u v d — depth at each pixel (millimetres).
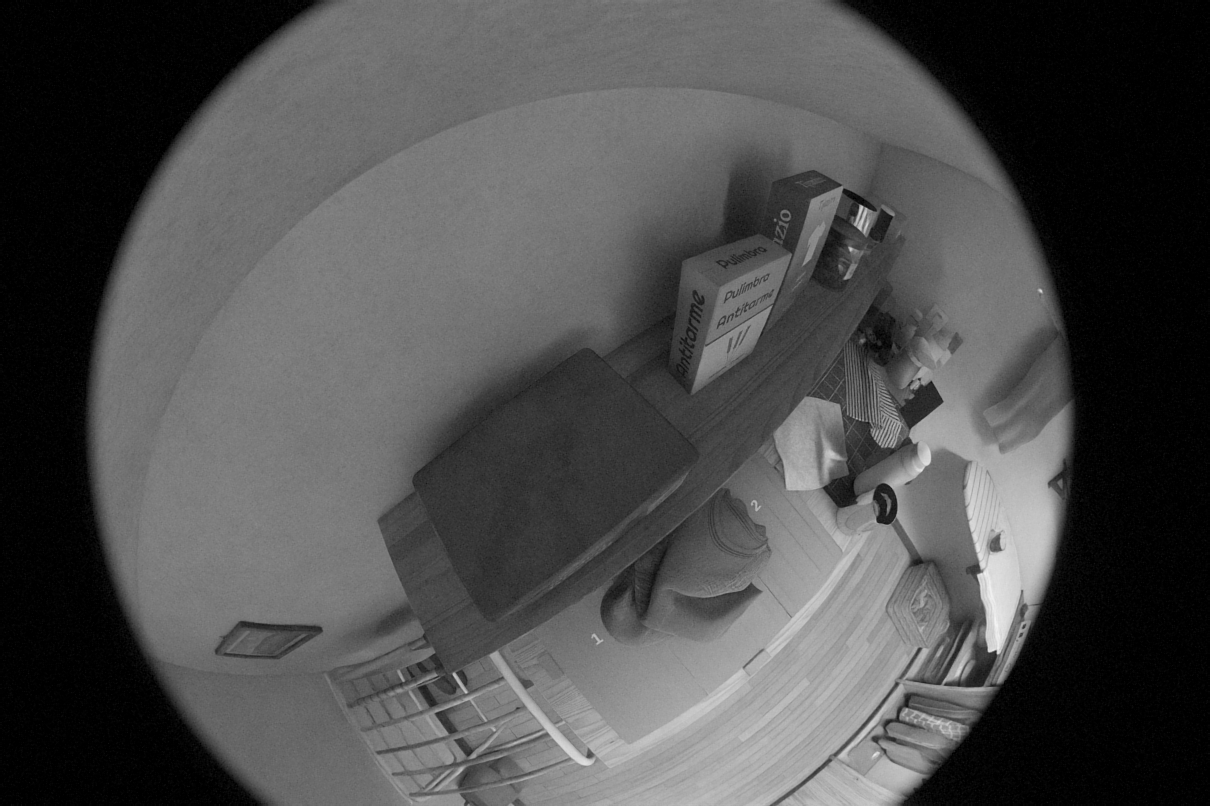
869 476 473
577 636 522
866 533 495
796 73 64
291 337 131
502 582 198
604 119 144
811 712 781
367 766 420
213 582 147
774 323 352
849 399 645
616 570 259
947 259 362
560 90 106
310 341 143
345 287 139
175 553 86
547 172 162
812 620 1049
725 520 514
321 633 429
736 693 968
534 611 251
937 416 679
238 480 145
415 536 297
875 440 582
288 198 60
